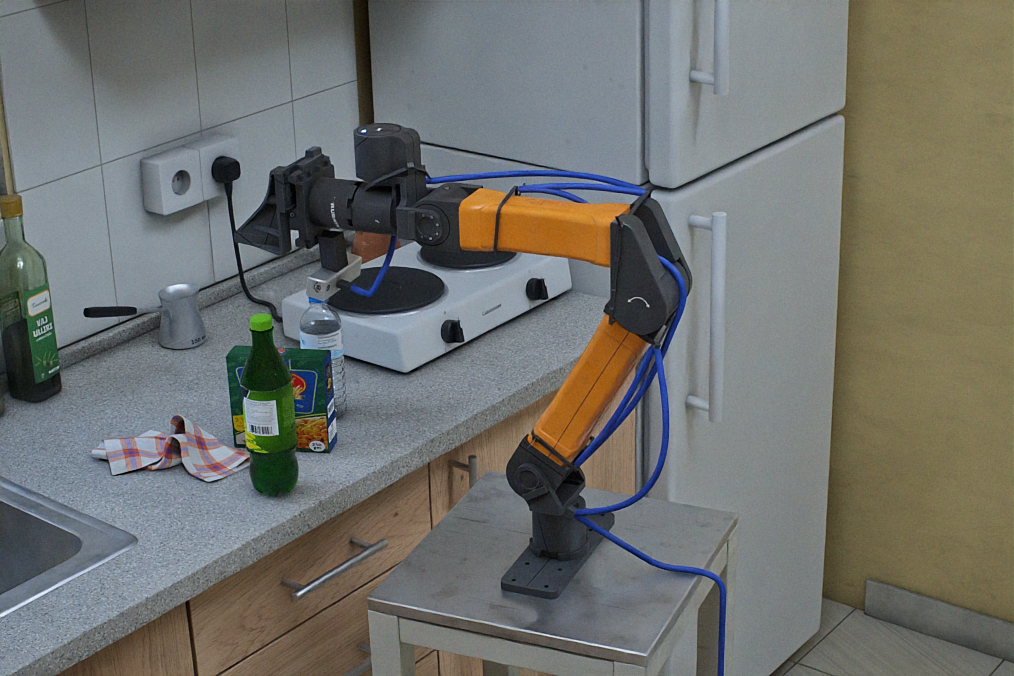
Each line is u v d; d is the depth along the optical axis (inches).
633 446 111.15
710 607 86.64
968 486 131.75
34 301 95.37
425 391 97.37
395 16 114.02
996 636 133.76
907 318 130.50
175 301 102.79
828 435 129.16
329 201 79.41
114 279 104.40
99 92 100.37
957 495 132.60
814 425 126.89
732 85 107.49
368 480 88.56
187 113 106.12
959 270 126.51
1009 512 130.21
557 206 75.77
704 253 109.13
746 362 116.55
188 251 108.70
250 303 110.22
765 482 122.64
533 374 99.04
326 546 89.45
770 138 112.65
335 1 114.09
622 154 106.36
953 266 126.72
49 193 99.11
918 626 138.05
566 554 81.13
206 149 105.75
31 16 95.34
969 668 133.20
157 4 102.31
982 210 123.84
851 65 126.65
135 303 106.15
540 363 100.41
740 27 106.79
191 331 103.64
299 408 89.96
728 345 114.10
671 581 80.03
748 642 126.22
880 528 137.98
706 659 87.85
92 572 80.06
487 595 79.42
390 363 99.15
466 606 78.60
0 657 73.56
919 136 125.09
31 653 73.83
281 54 111.30
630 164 106.23
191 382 99.38
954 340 128.59
